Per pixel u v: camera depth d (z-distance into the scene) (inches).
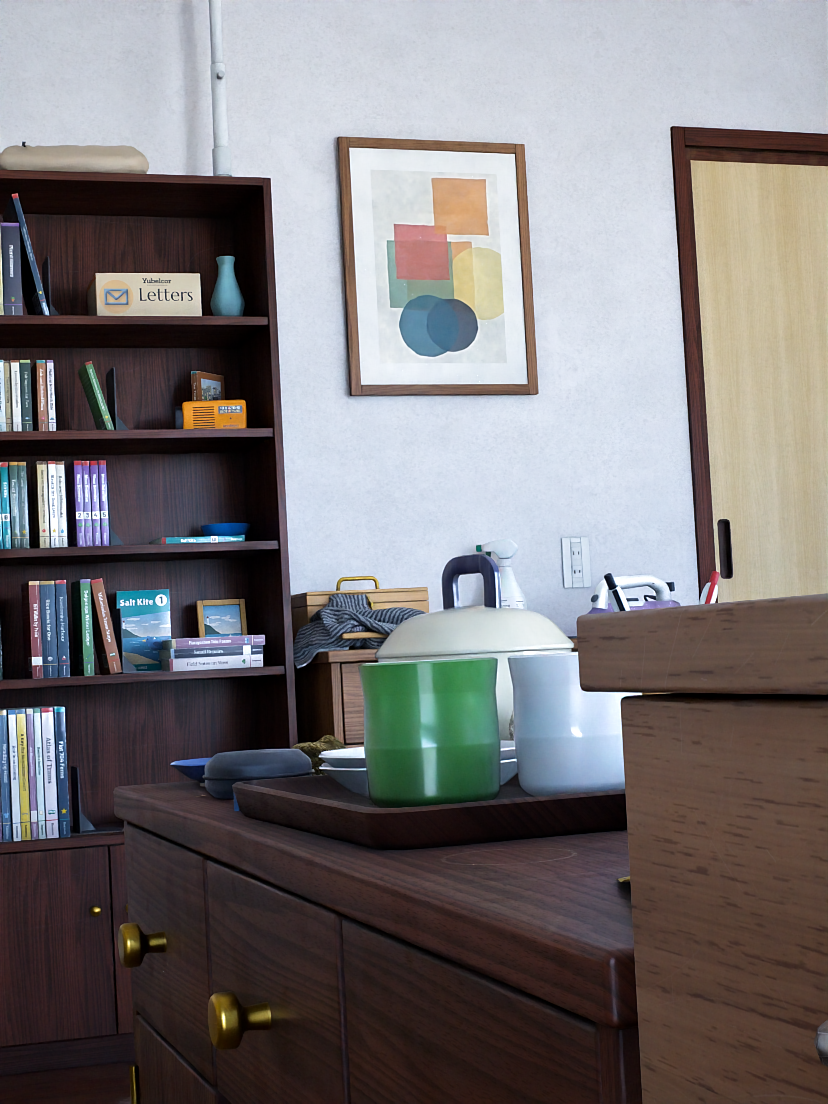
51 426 146.62
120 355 158.96
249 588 161.09
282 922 36.92
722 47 180.58
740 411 178.85
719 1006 18.30
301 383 164.66
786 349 180.93
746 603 16.92
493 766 35.16
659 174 177.42
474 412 169.71
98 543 147.26
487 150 170.77
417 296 167.92
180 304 151.53
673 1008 19.28
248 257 157.58
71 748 155.38
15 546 144.98
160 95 162.34
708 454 177.36
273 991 37.85
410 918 28.41
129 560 156.07
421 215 168.56
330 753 42.39
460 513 168.60
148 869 51.29
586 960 22.01
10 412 145.96
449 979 27.36
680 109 178.63
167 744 157.98
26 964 141.85
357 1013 32.05
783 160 182.23
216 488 160.85
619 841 33.20
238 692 160.24
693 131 178.38
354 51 168.38
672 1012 19.31
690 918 18.85
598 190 175.24
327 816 35.95
